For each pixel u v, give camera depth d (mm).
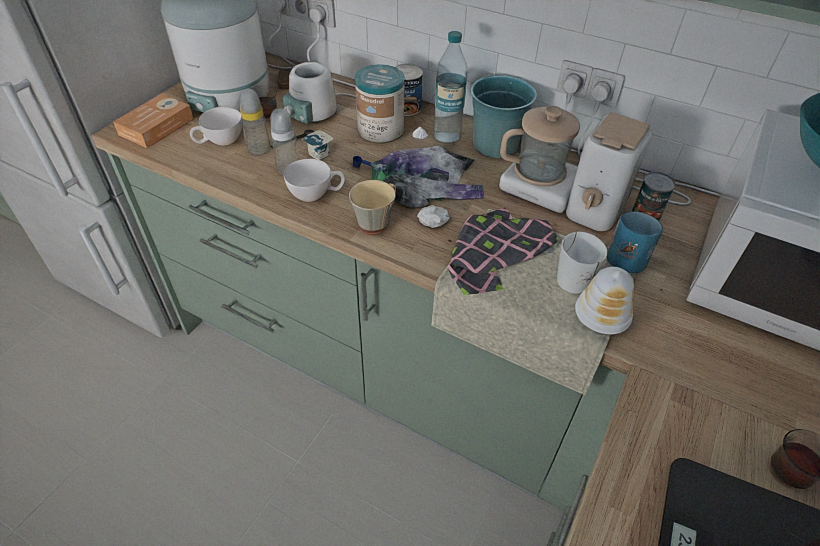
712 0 913
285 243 1512
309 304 1653
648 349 1123
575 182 1305
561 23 1379
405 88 1608
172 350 2207
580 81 1422
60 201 1832
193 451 1933
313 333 1754
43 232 2092
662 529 866
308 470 1894
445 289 1228
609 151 1205
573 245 1210
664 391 1060
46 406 2039
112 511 1797
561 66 1436
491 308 1193
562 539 986
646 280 1246
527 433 1511
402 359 1589
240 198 1413
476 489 1859
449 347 1439
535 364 1225
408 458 1927
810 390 1066
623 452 978
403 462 1917
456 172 1486
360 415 2032
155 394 2078
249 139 1580
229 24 1486
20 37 1354
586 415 1336
